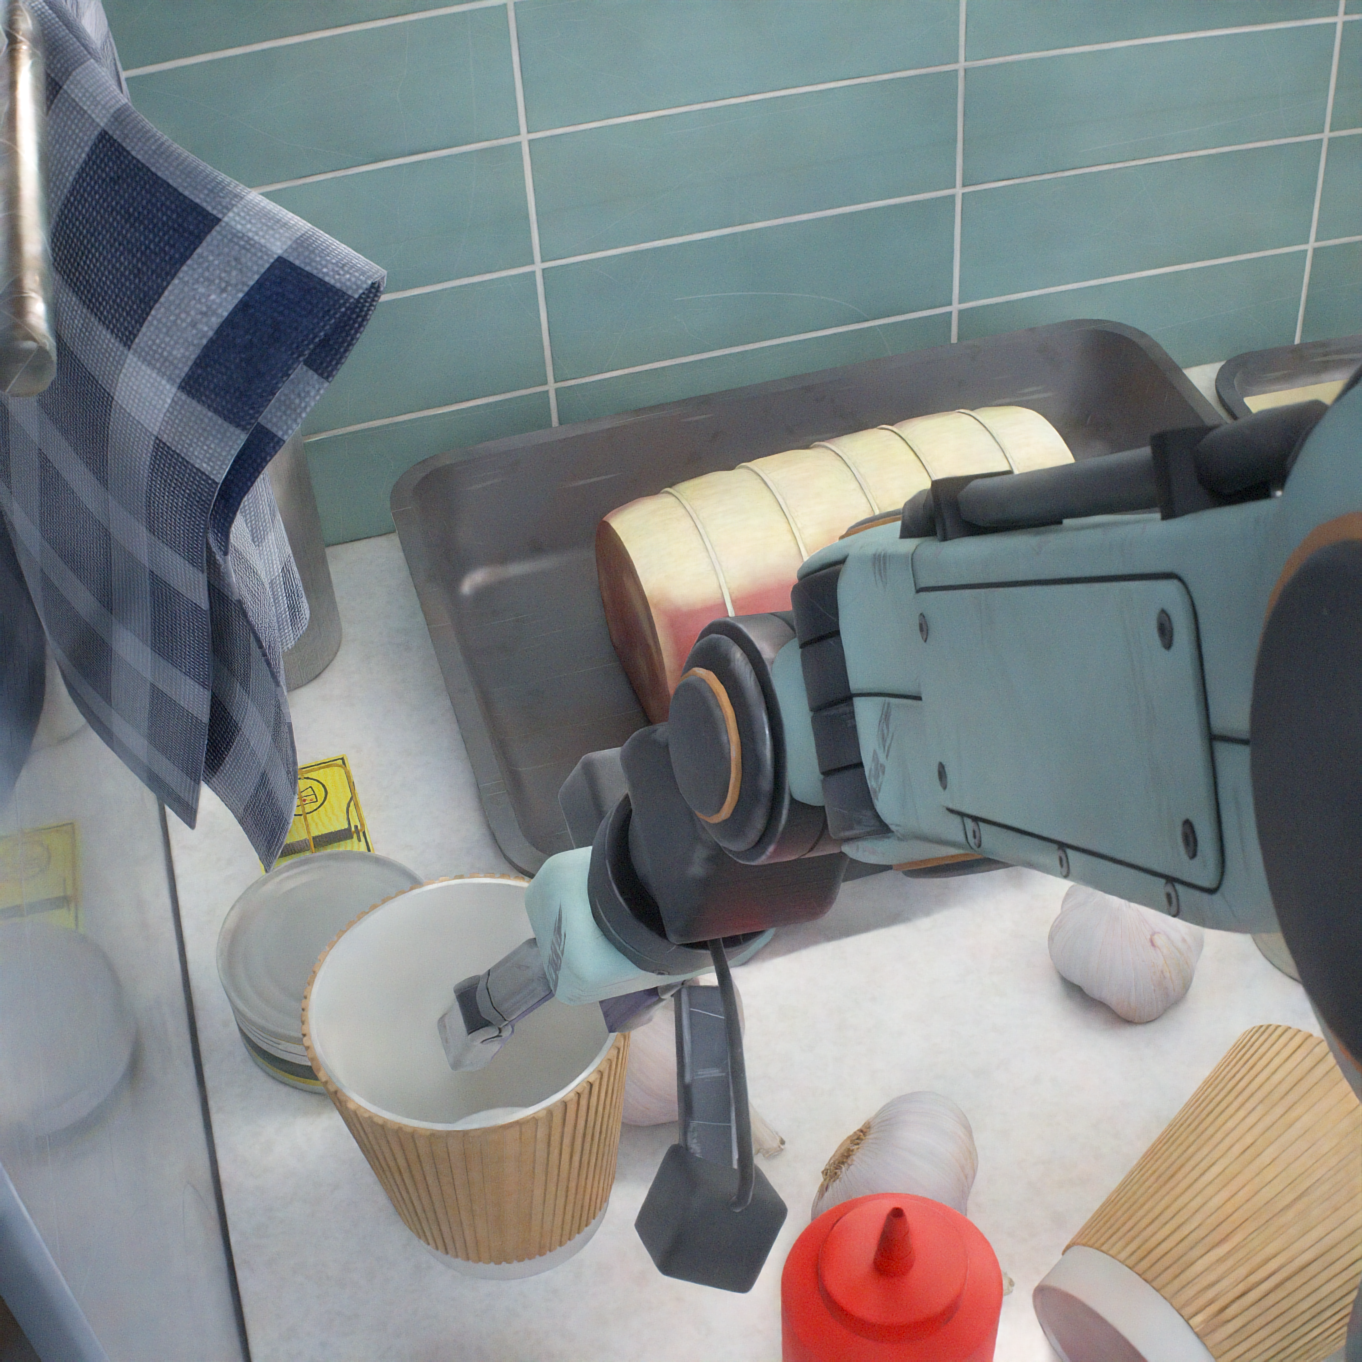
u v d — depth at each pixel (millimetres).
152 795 819
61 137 435
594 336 925
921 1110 651
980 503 277
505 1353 652
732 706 383
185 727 537
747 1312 659
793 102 871
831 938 775
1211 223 976
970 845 291
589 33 823
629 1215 689
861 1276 479
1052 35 881
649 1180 699
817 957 768
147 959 671
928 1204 505
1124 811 224
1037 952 764
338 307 436
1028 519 262
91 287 445
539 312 908
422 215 859
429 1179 613
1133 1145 698
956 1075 725
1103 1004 744
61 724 594
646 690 839
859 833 341
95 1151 472
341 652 908
